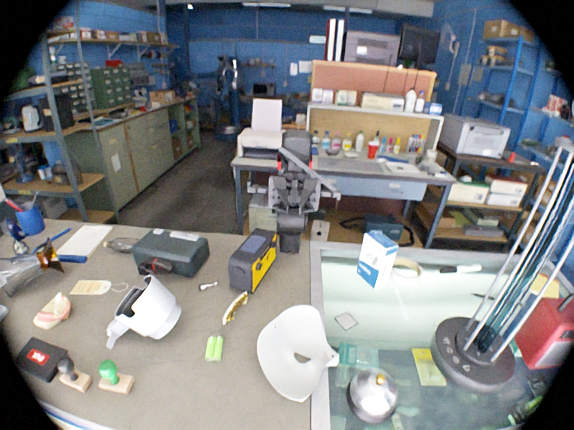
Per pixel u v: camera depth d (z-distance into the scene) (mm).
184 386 424
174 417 379
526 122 2604
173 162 3703
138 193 2914
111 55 2796
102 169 2359
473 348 455
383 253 594
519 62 2437
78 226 808
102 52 2642
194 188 3273
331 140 2216
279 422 386
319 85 2145
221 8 6968
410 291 820
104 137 2269
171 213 2726
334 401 799
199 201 2984
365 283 813
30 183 2058
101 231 775
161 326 465
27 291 556
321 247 784
